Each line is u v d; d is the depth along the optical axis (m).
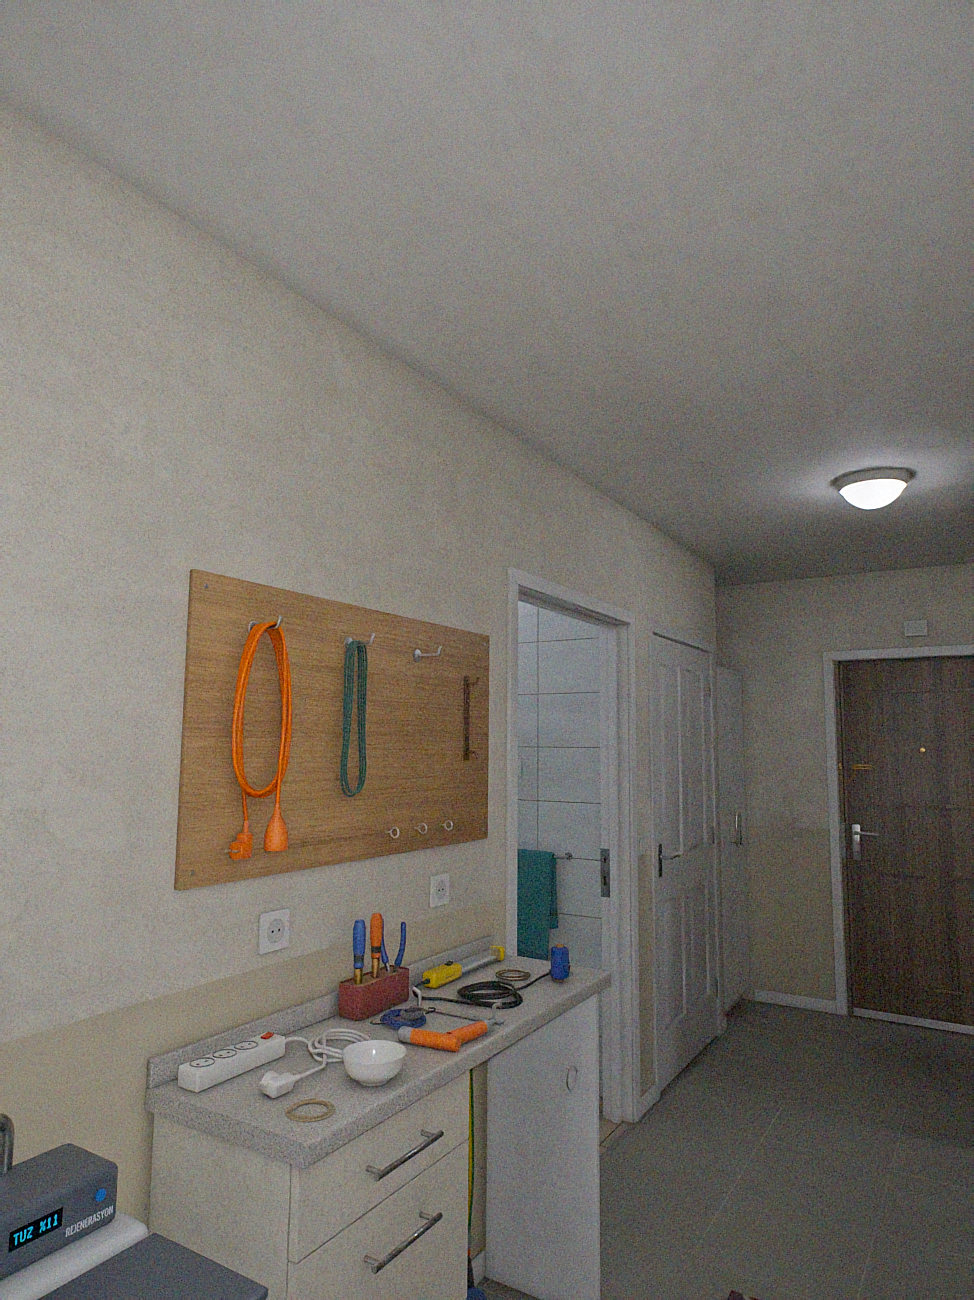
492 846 2.549
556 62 1.278
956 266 1.807
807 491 3.388
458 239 1.726
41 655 1.371
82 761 1.423
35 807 1.349
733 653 5.296
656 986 3.624
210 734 1.639
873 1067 3.968
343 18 1.204
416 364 2.293
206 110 1.381
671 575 4.131
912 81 1.309
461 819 2.384
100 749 1.453
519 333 2.116
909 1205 2.766
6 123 1.368
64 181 1.451
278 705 1.799
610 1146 3.158
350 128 1.419
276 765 1.784
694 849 4.225
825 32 1.221
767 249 1.751
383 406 2.197
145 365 1.573
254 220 1.670
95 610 1.458
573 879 3.773
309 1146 1.291
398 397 2.257
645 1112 3.456
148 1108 1.482
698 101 1.353
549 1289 2.267
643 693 3.715
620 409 2.585
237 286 1.781
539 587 2.877
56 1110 1.353
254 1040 1.626
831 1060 4.052
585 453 2.974
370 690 2.067
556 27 1.216
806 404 2.535
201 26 1.220
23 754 1.337
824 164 1.496
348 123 1.407
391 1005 1.952
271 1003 1.757
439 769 2.303
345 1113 1.393
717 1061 4.027
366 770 1.988
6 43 1.252
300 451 1.920
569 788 3.830
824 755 4.948
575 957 3.730
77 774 1.414
